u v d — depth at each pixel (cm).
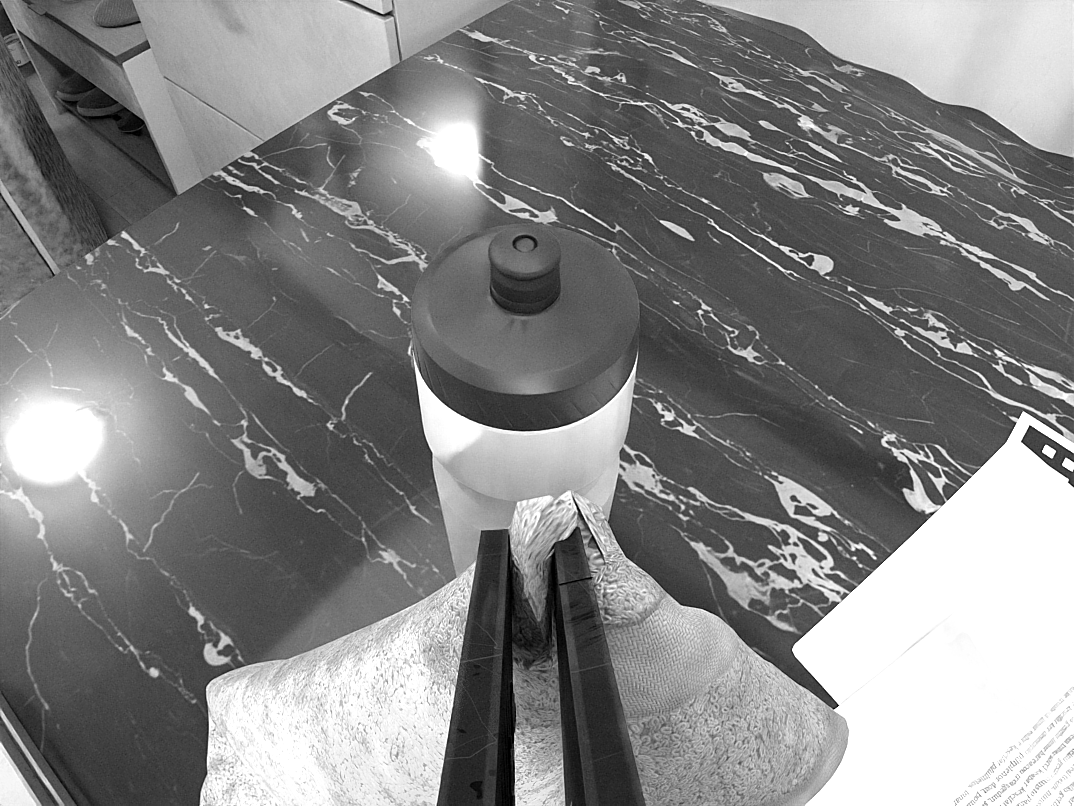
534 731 13.9
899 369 47.9
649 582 13.2
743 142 61.2
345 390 47.1
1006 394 46.7
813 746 16.1
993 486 42.8
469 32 71.2
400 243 54.5
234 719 27.2
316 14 94.4
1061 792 32.8
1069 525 41.2
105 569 40.3
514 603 11.7
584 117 63.1
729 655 14.1
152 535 41.5
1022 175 59.5
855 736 35.1
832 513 42.1
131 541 41.2
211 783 33.3
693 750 13.8
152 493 43.0
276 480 43.5
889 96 65.6
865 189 58.0
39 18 163.4
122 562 40.5
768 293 51.6
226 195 57.8
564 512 11.8
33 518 42.0
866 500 42.5
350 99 64.9
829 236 54.9
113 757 34.6
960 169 59.7
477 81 66.3
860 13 64.9
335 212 56.5
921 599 39.0
